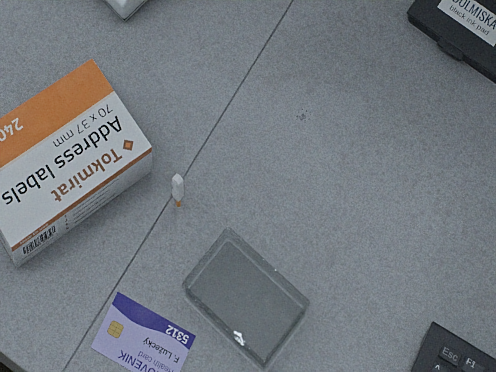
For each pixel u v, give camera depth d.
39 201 1.173
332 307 1.180
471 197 1.230
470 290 1.189
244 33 1.304
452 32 1.290
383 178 1.237
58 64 1.284
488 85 1.284
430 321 1.176
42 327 1.166
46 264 1.192
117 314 1.171
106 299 1.179
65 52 1.290
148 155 1.207
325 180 1.235
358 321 1.174
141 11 1.312
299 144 1.251
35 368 1.149
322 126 1.260
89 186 1.180
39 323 1.167
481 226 1.217
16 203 1.172
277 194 1.227
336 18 1.314
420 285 1.191
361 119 1.264
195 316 1.173
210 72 1.283
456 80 1.285
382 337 1.168
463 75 1.288
